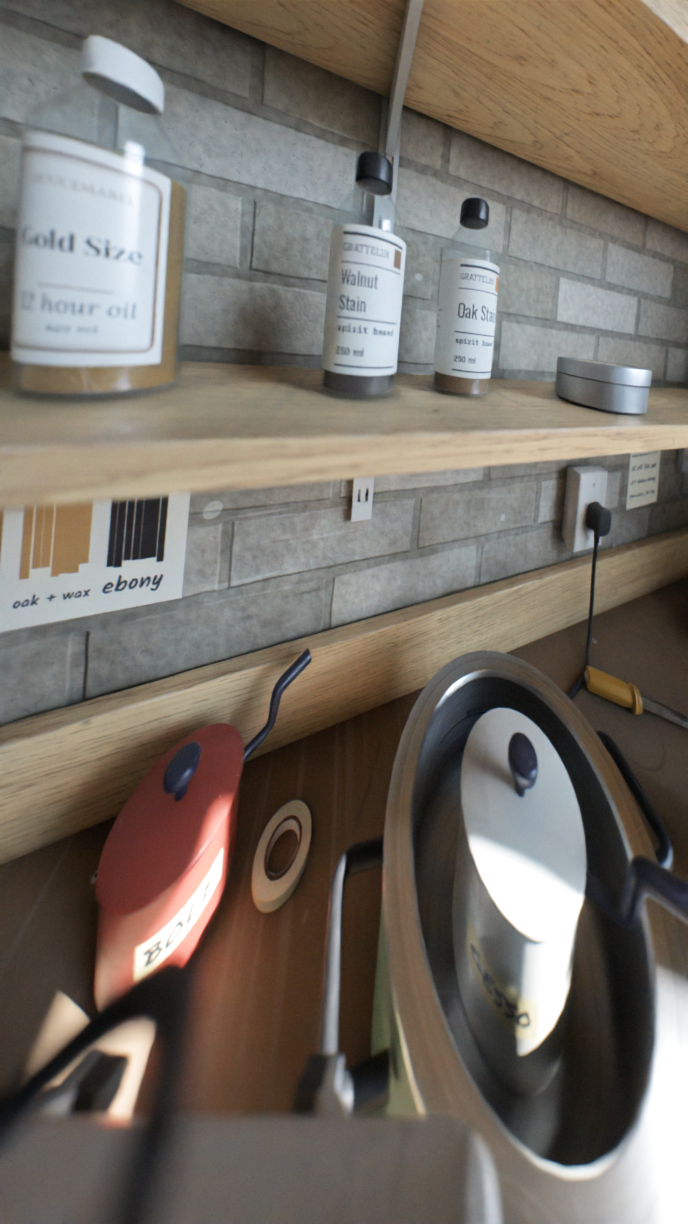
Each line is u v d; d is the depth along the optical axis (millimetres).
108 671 257
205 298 270
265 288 289
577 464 485
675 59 236
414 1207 64
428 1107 117
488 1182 66
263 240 287
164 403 147
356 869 182
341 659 319
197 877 194
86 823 240
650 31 218
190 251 264
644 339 539
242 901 219
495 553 425
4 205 218
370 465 140
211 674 276
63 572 241
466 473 397
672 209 472
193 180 262
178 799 209
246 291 283
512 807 183
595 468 469
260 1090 167
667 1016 138
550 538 469
